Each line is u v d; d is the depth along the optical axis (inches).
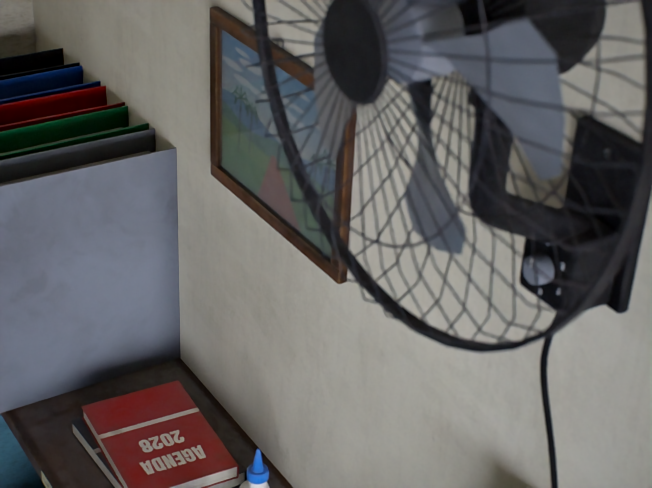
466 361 46.74
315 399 58.44
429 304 47.99
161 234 67.42
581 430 41.79
